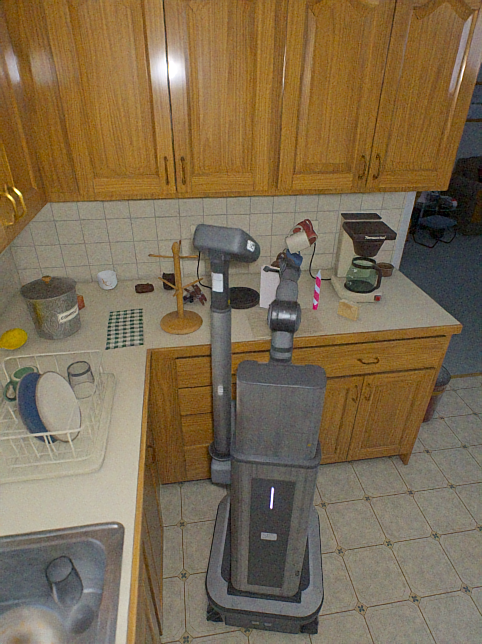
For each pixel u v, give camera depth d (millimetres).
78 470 1016
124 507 950
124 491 987
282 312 1086
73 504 955
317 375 947
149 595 1125
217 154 1466
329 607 1586
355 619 1551
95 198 1498
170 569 1703
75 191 1474
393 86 1435
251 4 1258
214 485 2055
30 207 1239
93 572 937
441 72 1437
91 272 1950
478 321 3460
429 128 1533
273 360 1158
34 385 1078
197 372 1600
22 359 1436
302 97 1417
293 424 977
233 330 1612
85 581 951
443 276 4233
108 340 1537
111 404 1220
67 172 1437
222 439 1195
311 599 1411
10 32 1212
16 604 937
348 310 1687
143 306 1771
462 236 5305
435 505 1969
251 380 930
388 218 2043
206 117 1398
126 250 1921
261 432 1003
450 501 1988
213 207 1878
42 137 1369
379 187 1644
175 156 1446
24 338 1483
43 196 1368
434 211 5386
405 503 1977
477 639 1497
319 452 1058
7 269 1779
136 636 745
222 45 1296
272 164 1532
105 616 756
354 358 1689
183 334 1584
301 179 1558
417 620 1550
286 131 1459
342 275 1938
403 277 2053
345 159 1546
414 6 1320
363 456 2041
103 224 1841
